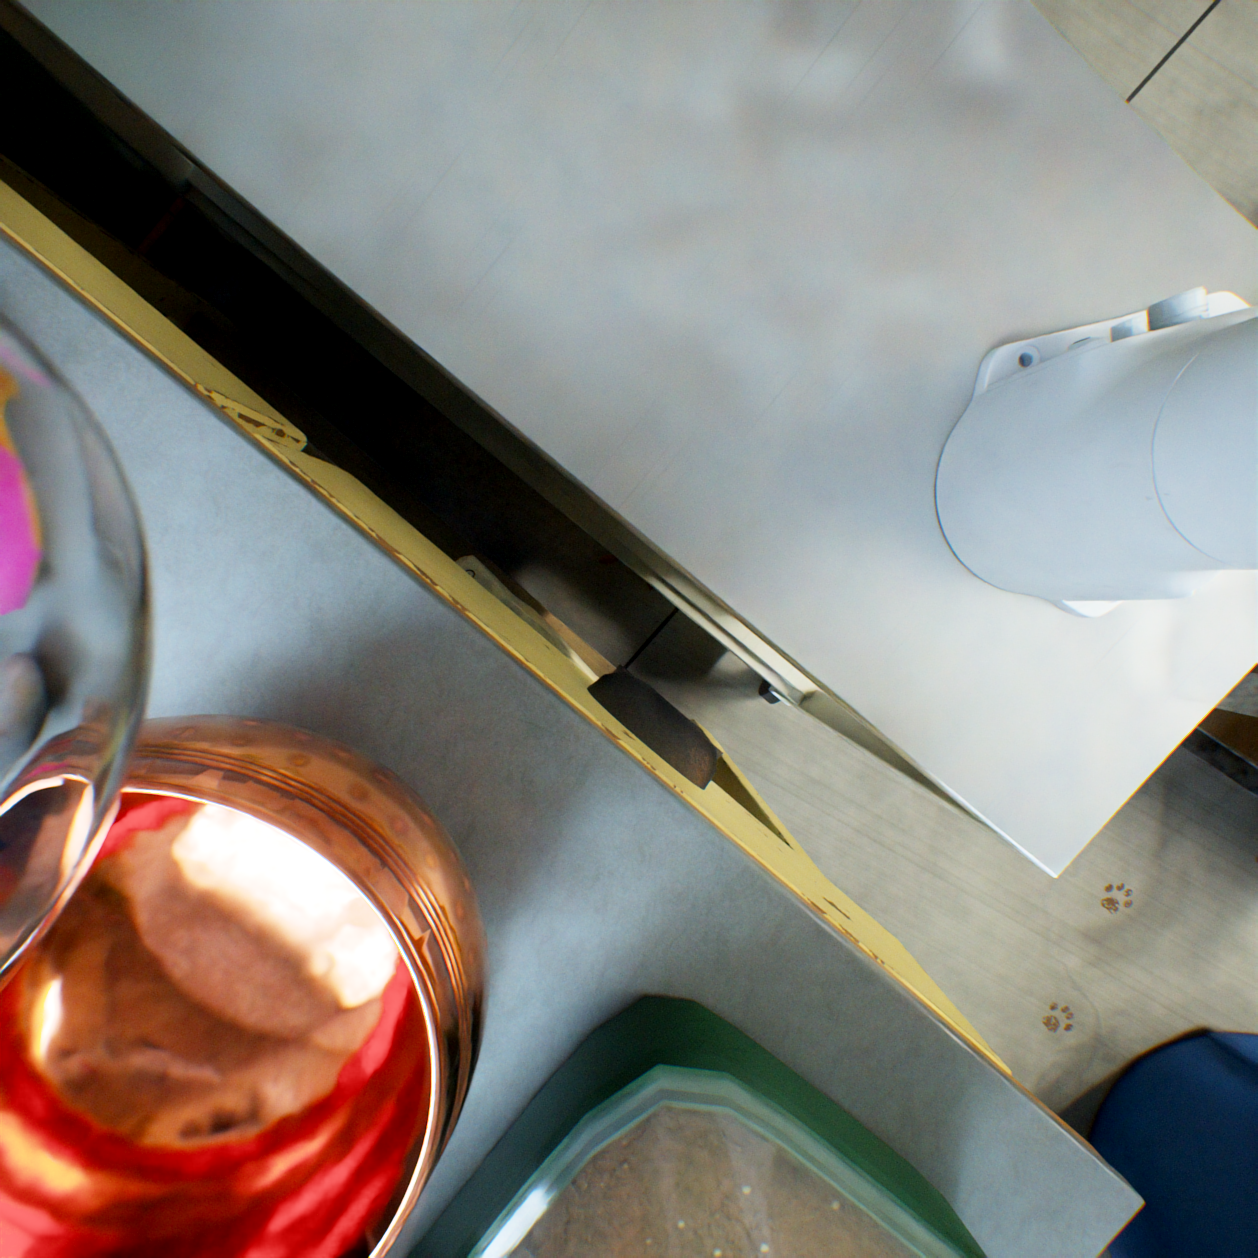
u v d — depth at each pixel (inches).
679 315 16.22
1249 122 42.20
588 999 11.08
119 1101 9.68
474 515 41.83
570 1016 11.09
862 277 16.37
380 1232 7.74
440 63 15.42
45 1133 9.17
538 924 10.91
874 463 16.82
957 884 45.98
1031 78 16.17
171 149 29.88
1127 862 46.47
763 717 44.11
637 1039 10.02
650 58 15.65
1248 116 42.16
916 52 15.97
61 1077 9.48
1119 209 16.56
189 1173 9.45
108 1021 9.92
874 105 16.02
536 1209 8.77
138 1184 9.26
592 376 16.24
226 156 15.37
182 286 34.99
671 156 15.87
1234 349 10.66
